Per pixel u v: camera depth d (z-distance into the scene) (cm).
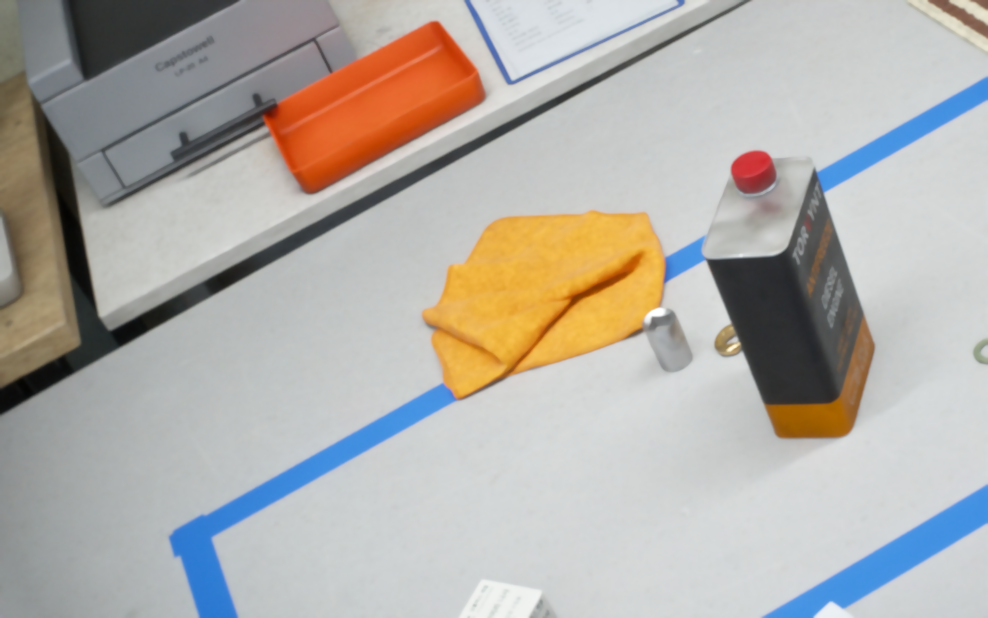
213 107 208.2
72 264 246.3
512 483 142.4
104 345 265.2
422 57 211.6
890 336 141.0
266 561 144.7
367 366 160.6
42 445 168.1
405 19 221.8
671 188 166.2
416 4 223.9
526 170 176.6
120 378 172.4
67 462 164.6
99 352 265.5
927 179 154.6
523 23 209.7
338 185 196.5
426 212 176.8
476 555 137.4
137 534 152.9
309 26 208.1
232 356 168.9
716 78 178.0
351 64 208.9
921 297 143.3
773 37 180.4
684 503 134.4
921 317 141.5
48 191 210.8
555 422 146.4
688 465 137.4
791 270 124.3
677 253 158.3
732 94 174.9
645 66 184.2
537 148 179.0
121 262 199.8
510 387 151.7
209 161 210.8
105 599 147.6
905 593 120.7
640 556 131.7
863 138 162.3
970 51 167.2
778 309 126.5
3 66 237.8
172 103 206.4
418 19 220.6
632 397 145.6
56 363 193.2
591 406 146.4
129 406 168.2
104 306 193.8
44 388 194.2
